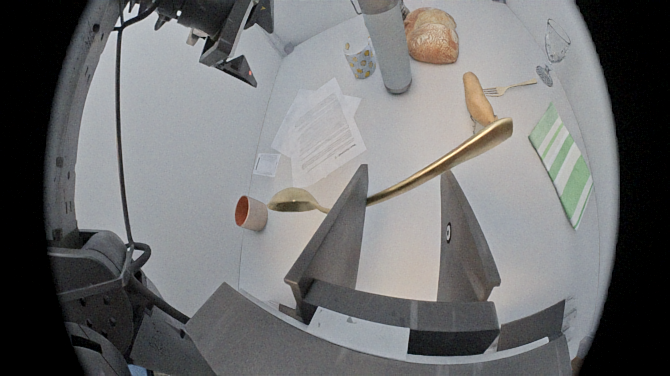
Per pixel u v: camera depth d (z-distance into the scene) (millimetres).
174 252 322
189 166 385
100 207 130
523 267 172
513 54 238
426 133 342
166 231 308
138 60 190
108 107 134
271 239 477
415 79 386
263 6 170
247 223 441
